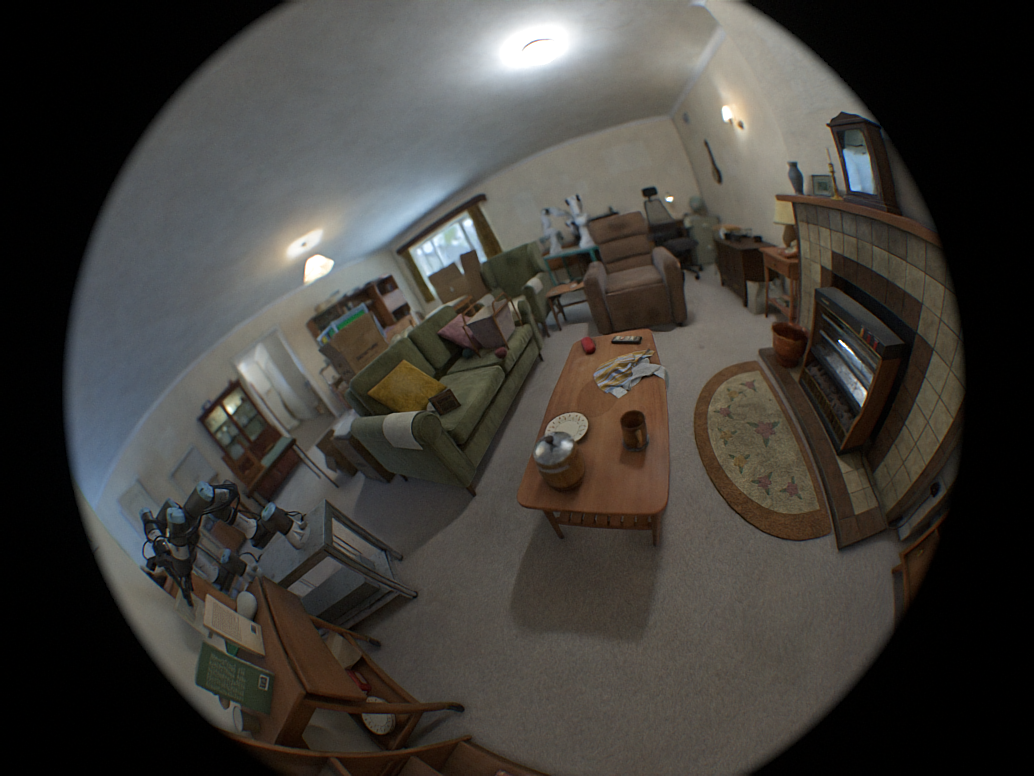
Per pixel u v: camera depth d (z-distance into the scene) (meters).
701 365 1.421
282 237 1.607
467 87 0.963
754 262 1.378
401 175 2.067
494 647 0.658
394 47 0.344
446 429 1.266
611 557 0.825
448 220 4.167
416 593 0.951
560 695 0.426
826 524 0.364
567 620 0.678
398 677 0.563
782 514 0.540
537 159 3.141
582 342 1.351
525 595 0.824
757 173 0.987
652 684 0.349
